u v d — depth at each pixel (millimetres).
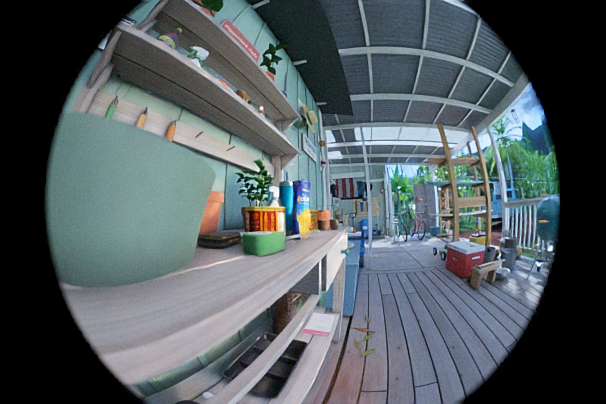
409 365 405
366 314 1105
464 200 1753
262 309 118
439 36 576
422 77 1408
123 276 63
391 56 1247
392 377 365
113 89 139
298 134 1612
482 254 1026
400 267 2137
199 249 254
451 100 1525
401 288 1452
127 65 116
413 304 1061
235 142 752
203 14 190
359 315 1109
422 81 1496
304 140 1718
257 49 860
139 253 83
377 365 499
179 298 81
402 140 3648
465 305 676
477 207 2106
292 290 380
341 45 1265
